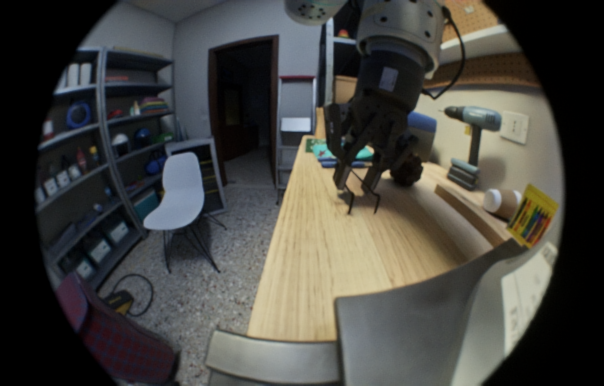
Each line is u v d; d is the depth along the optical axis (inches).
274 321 2.52
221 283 32.65
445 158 15.80
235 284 33.16
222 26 39.48
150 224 25.38
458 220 5.36
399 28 2.25
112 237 25.93
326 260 4.17
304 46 47.54
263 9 35.80
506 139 5.07
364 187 7.85
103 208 23.75
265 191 81.61
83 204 16.94
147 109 36.55
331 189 8.46
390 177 10.69
